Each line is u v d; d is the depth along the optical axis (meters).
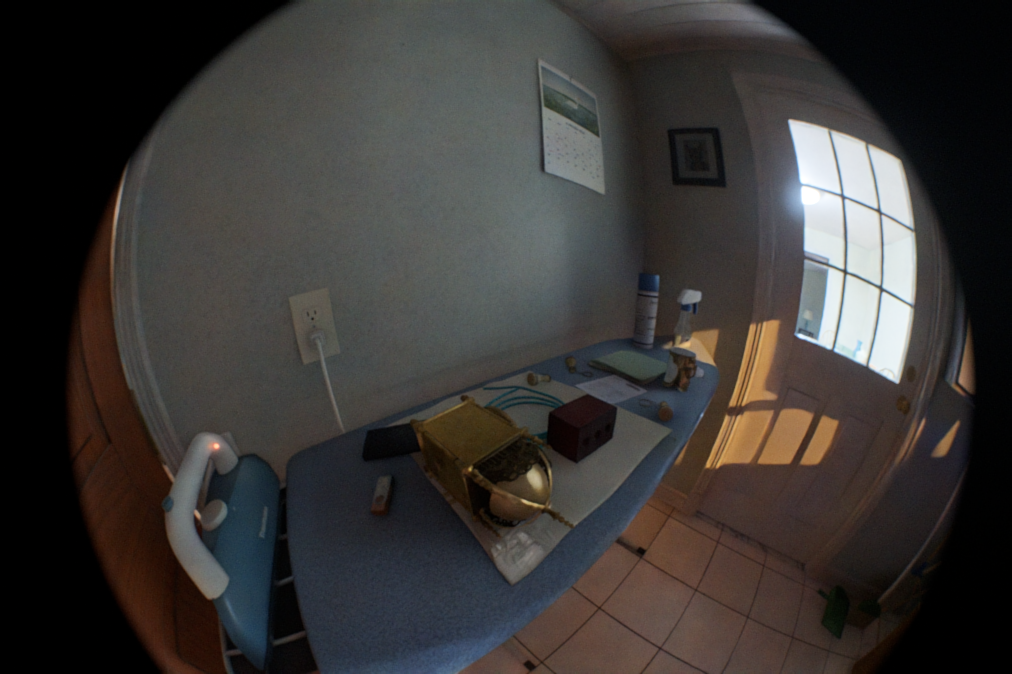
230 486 0.159
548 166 0.496
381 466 0.301
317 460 0.300
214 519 0.110
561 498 0.258
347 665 0.090
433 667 0.107
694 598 0.703
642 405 0.423
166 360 0.139
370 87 0.187
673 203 0.747
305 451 0.315
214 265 0.171
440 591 0.166
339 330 0.366
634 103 0.592
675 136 0.571
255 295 0.244
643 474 0.281
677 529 1.044
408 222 0.374
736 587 0.674
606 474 0.286
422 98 0.258
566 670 0.546
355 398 0.422
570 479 0.283
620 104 0.552
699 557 0.874
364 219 0.322
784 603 0.482
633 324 1.048
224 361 0.231
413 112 0.268
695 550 0.913
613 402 0.437
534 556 0.198
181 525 0.059
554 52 0.314
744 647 0.412
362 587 0.157
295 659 0.082
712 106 0.383
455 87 0.276
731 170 0.504
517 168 0.459
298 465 0.285
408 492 0.265
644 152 0.713
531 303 0.632
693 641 0.535
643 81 0.488
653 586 0.806
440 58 0.211
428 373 0.511
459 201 0.417
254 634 0.070
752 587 0.638
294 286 0.287
